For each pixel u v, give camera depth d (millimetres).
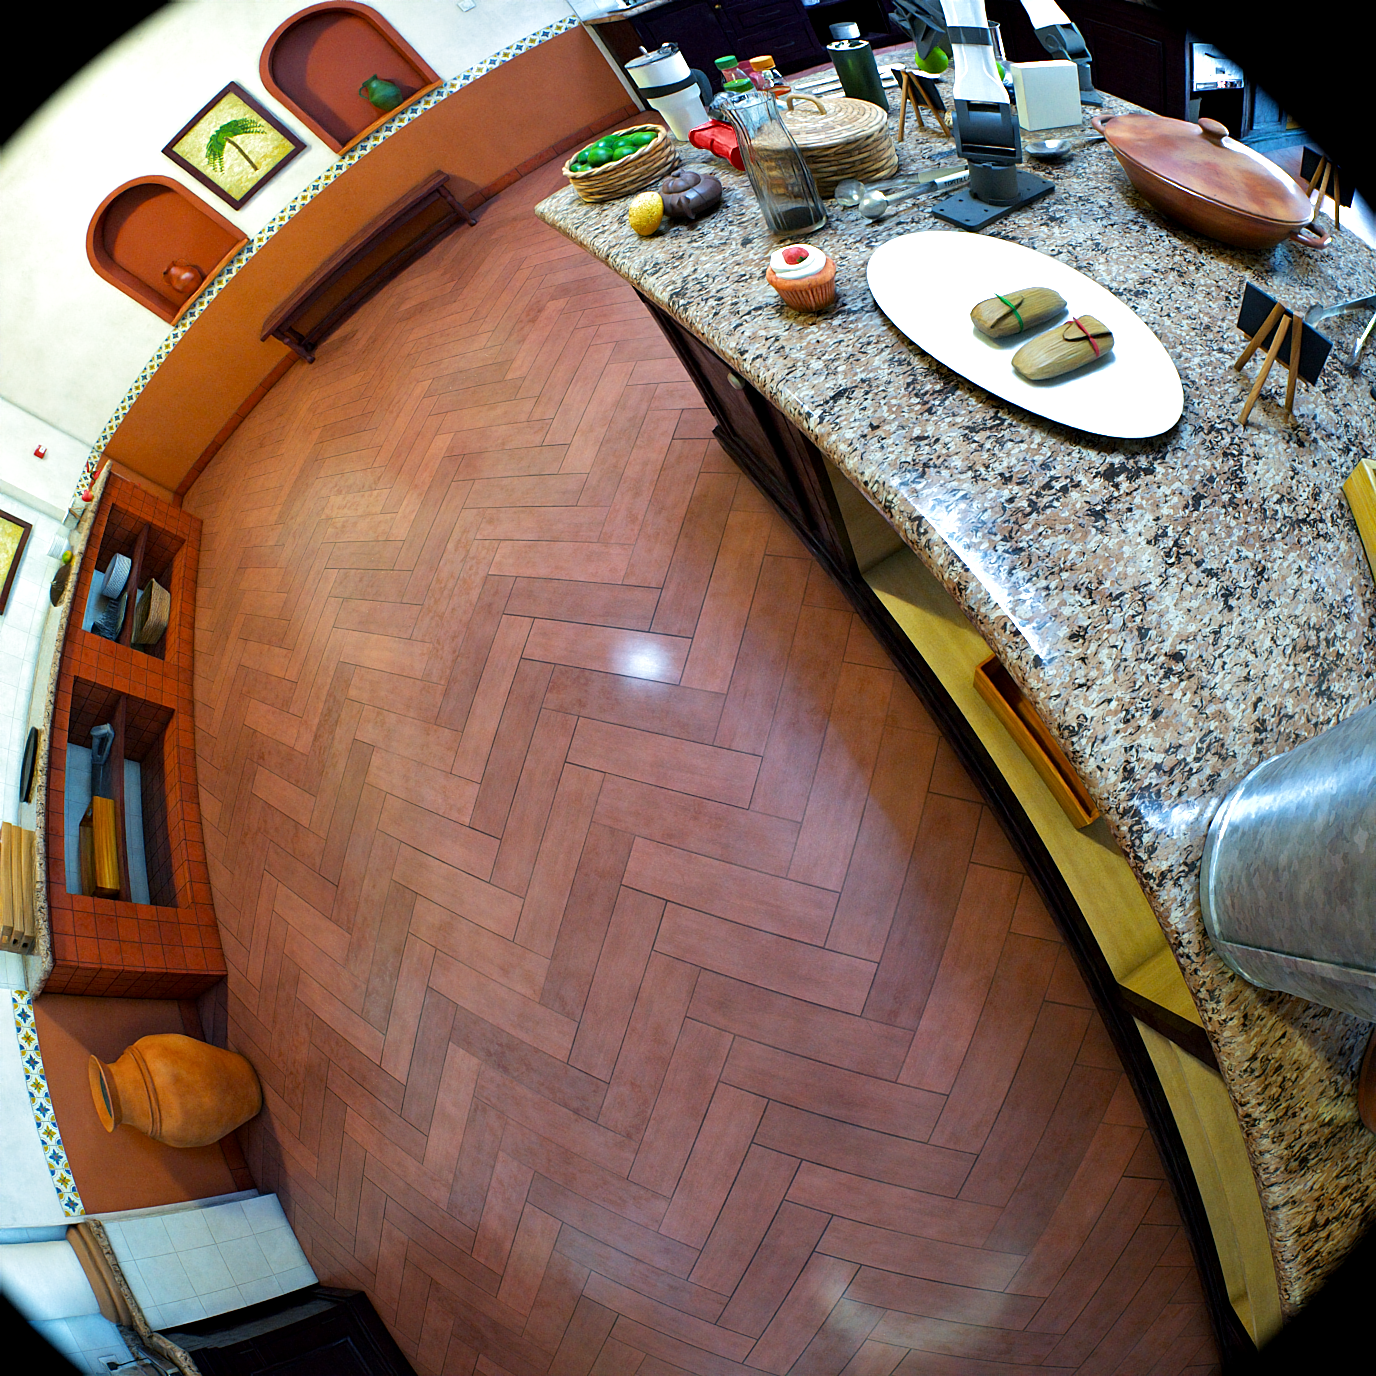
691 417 1771
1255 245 320
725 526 1621
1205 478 357
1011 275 467
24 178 1020
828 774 1356
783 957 1290
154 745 2623
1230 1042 264
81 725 2237
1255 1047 248
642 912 1447
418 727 1889
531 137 2782
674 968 1380
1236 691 322
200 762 2524
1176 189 324
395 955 1717
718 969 1339
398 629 2051
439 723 1854
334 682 2142
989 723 1125
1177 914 313
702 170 734
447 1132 1495
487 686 1809
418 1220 1451
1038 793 1052
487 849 1668
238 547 2914
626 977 1419
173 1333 815
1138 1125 840
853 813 1312
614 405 1917
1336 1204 143
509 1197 1366
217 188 2041
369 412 2643
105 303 2197
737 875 1380
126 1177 1280
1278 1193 187
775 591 1516
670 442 1775
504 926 1587
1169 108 932
